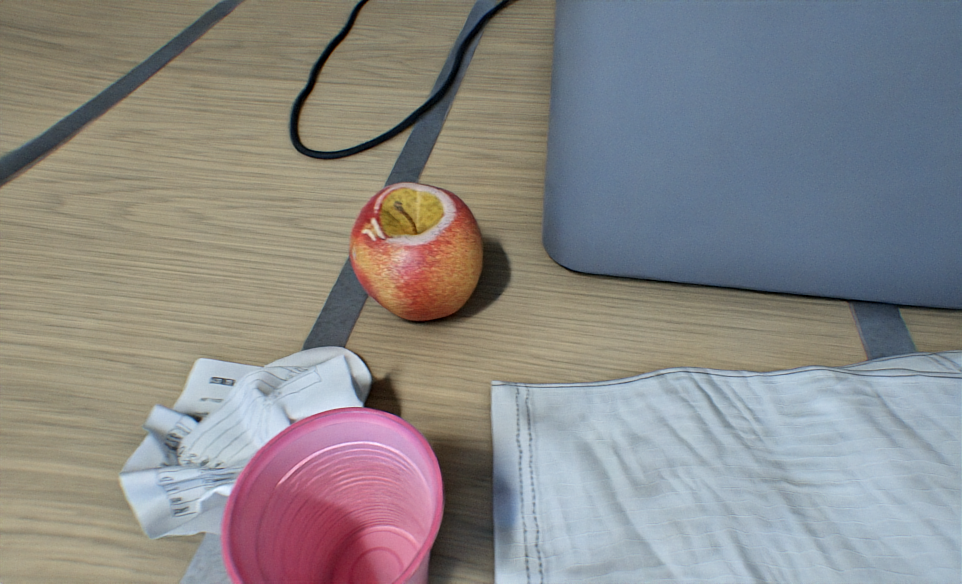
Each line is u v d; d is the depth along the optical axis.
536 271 0.365
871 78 0.238
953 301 0.315
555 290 0.353
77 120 0.512
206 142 0.486
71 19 0.663
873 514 0.249
